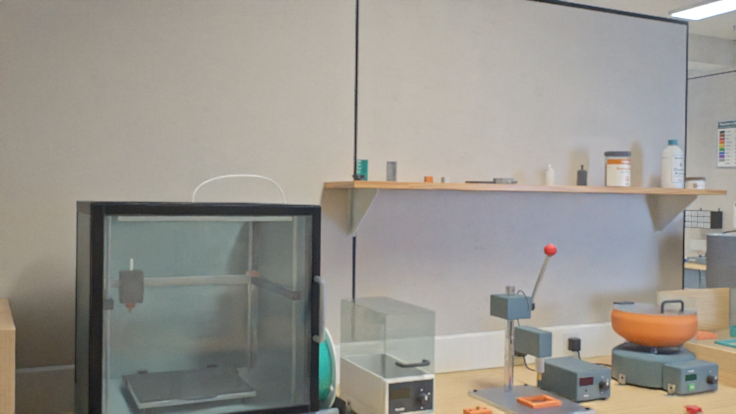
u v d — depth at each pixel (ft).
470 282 7.599
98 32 6.017
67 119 5.925
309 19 6.803
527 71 7.875
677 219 8.858
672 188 7.829
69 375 5.820
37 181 5.837
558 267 8.090
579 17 8.171
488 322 7.702
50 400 5.763
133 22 6.134
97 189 6.030
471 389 6.704
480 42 7.614
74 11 5.937
